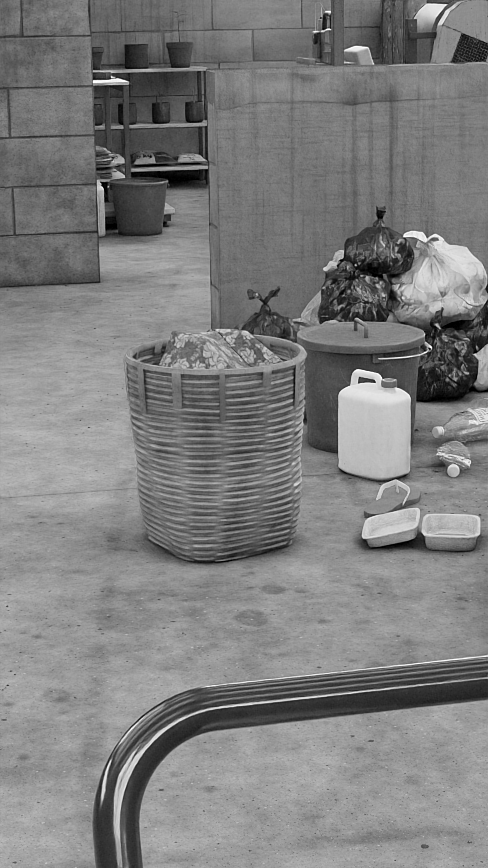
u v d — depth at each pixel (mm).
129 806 932
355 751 3035
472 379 5595
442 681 978
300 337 4971
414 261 5570
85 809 2836
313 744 3066
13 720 3186
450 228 6191
